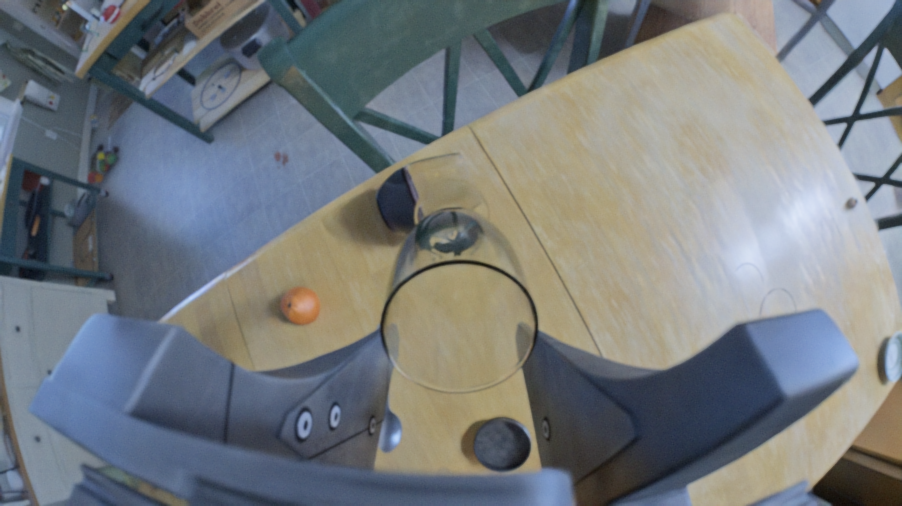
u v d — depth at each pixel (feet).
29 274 3.593
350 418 0.269
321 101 1.201
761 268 1.250
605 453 0.183
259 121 5.074
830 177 1.214
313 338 1.582
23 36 3.826
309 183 4.635
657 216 1.397
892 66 2.228
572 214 1.471
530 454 1.266
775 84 1.367
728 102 1.412
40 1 4.132
